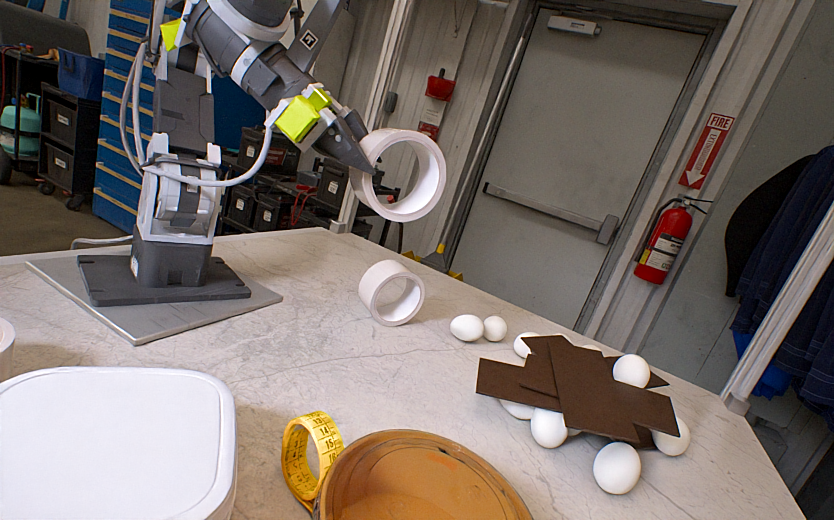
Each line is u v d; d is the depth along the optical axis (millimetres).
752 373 752
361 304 701
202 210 509
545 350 594
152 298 497
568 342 623
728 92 1960
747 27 1899
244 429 373
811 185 1447
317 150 376
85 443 236
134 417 263
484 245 2768
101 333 436
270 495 320
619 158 2365
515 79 2548
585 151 2436
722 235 1917
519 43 1950
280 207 2266
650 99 2266
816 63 1708
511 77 2523
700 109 1989
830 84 1698
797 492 2041
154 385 295
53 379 274
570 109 2442
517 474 425
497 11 2358
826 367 1036
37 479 211
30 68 3165
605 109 2364
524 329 821
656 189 2107
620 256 2245
